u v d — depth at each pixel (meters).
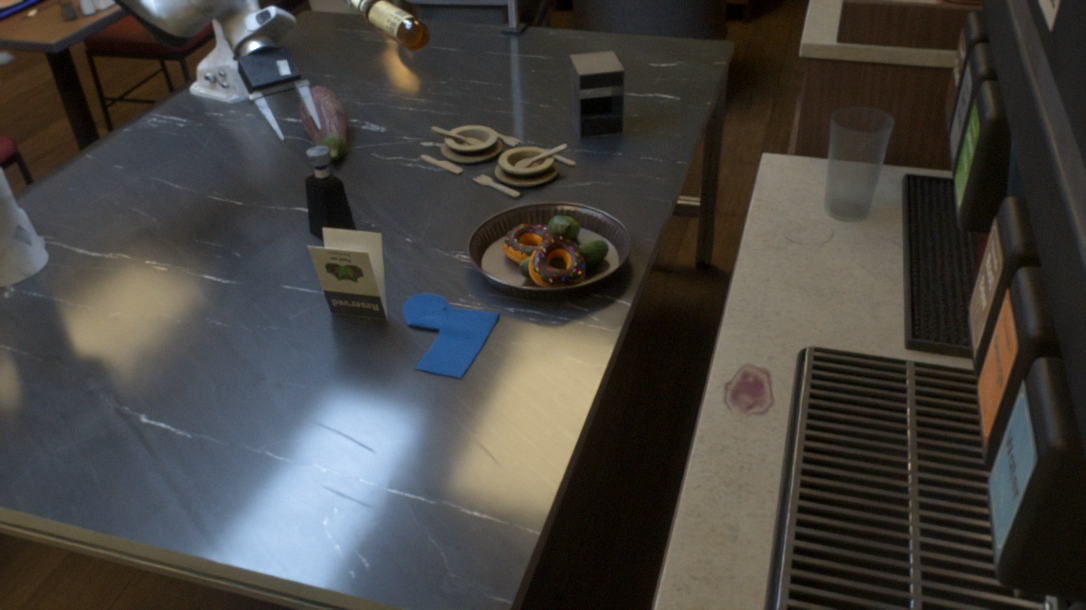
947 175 1.483
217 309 1.592
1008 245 0.500
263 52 1.745
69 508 1.236
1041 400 0.398
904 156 1.529
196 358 1.485
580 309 1.558
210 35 3.517
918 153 1.519
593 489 2.175
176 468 1.289
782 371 1.111
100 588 1.993
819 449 0.915
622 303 1.568
